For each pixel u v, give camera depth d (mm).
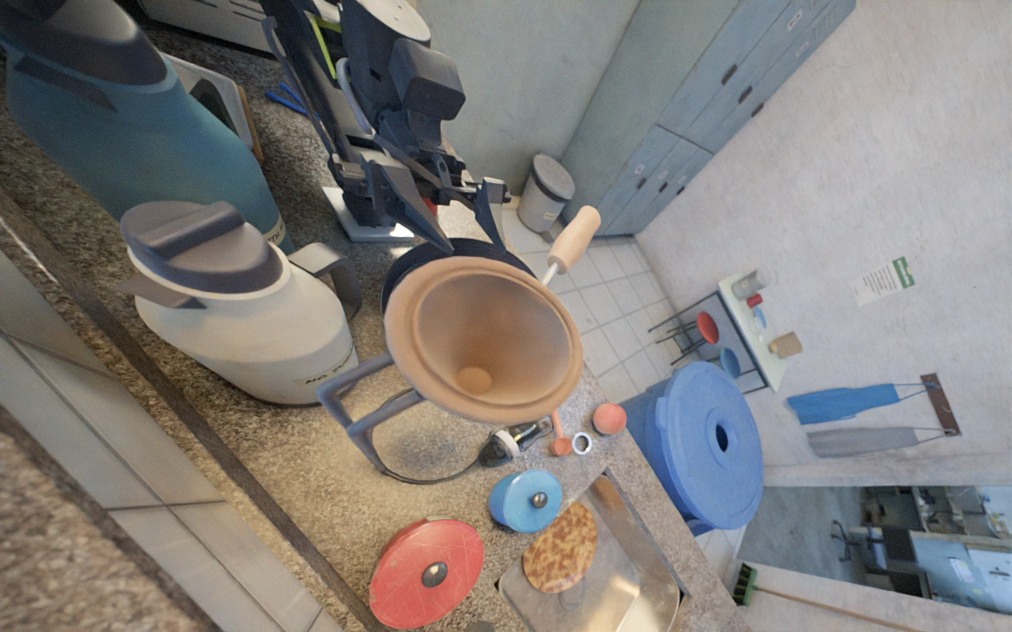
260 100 427
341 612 296
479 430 498
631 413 1157
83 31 168
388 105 273
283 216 406
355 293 345
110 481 172
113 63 179
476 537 346
